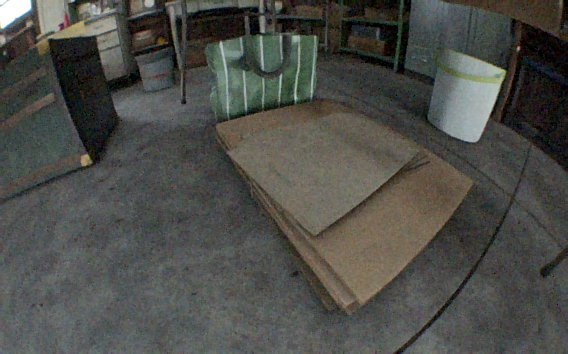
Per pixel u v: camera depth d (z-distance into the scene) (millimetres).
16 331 148
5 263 267
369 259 285
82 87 614
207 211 474
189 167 612
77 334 213
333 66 1807
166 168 614
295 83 816
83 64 613
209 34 2403
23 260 299
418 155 480
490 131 812
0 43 797
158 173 595
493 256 301
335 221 333
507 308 200
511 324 170
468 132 682
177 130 821
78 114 580
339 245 310
